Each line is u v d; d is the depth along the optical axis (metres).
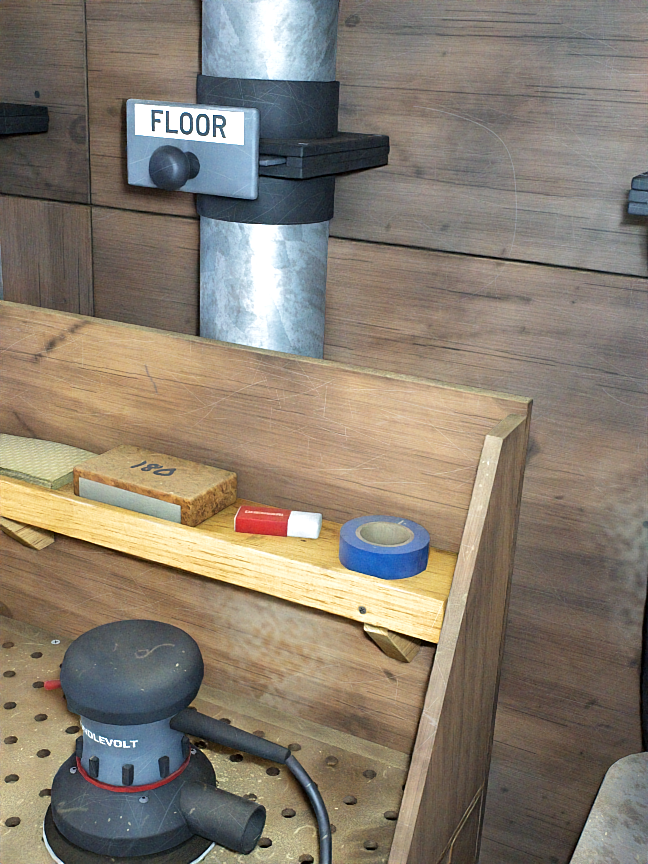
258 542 0.755
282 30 0.732
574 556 0.894
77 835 0.687
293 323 0.807
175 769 0.706
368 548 0.711
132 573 0.903
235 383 0.800
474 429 0.721
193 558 0.743
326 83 0.760
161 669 0.671
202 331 0.833
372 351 0.925
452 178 0.849
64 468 0.843
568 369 0.850
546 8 0.781
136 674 0.664
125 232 1.008
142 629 0.715
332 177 0.798
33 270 1.073
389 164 0.870
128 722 0.662
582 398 0.852
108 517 0.769
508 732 0.973
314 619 0.829
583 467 0.868
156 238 0.994
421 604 0.669
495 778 0.994
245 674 0.878
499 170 0.830
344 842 0.730
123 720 0.661
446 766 0.688
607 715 0.922
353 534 0.730
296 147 0.708
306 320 0.815
